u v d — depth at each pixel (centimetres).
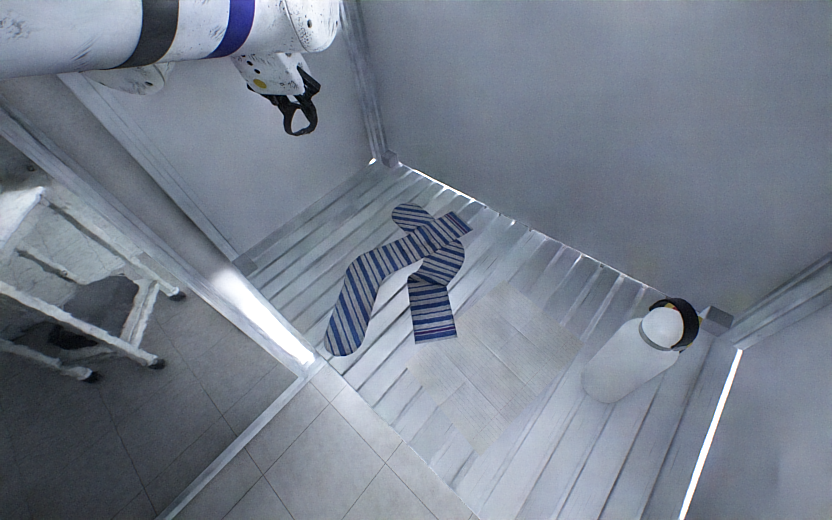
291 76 51.9
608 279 73.2
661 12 42.3
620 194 62.0
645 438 54.6
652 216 60.6
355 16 76.0
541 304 71.0
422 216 89.9
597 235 71.7
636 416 56.6
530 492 51.9
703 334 64.0
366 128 98.6
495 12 56.1
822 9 34.0
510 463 54.2
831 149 40.0
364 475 120.4
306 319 74.1
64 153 55.9
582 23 48.7
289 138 81.9
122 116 53.6
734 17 38.4
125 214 67.1
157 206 70.7
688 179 52.6
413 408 60.7
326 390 140.3
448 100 75.5
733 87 42.3
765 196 47.3
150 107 58.8
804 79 37.9
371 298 75.5
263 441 130.5
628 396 58.6
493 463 54.4
